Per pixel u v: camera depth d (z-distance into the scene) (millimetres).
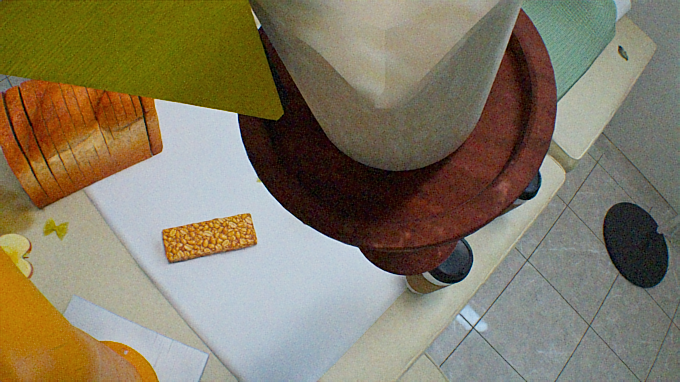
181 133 651
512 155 97
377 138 78
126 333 495
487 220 91
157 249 563
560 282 1522
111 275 532
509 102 102
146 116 544
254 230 596
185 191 611
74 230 543
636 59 1102
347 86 51
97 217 561
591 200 1747
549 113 94
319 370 544
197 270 565
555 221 1645
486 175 99
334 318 581
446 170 100
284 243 613
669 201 1763
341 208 101
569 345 1412
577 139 868
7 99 447
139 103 518
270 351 540
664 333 1533
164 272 552
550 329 1424
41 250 518
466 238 691
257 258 593
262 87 57
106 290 521
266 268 590
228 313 549
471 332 1355
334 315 583
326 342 563
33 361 204
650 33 1469
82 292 511
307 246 619
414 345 593
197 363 502
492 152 100
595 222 1698
